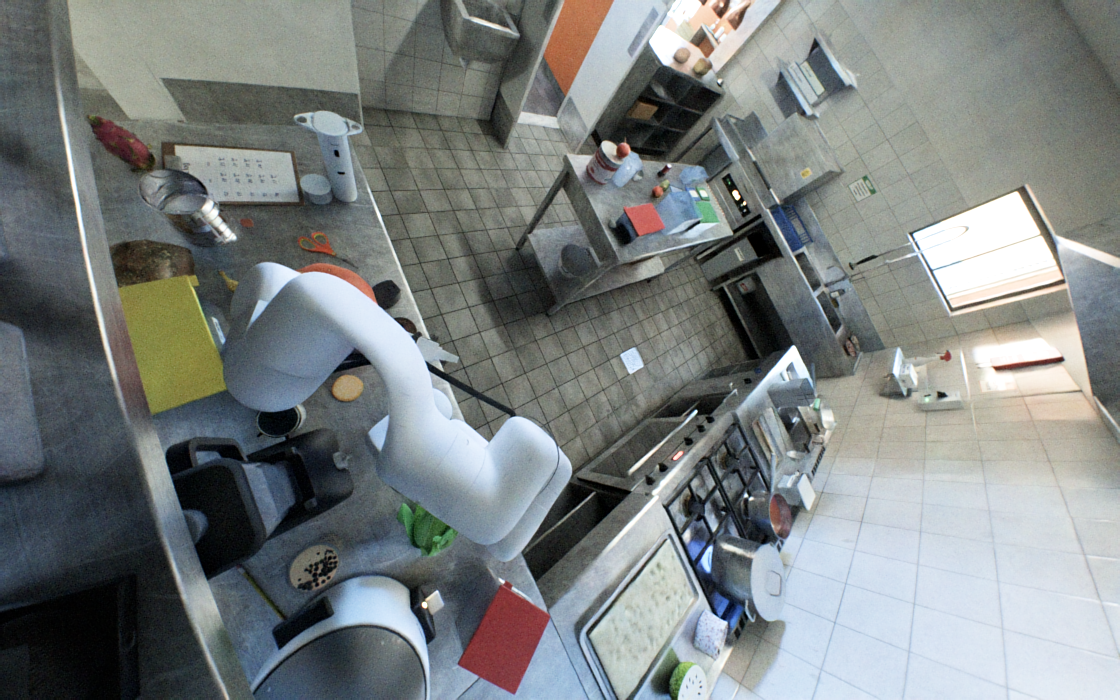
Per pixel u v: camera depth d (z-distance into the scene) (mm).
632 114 2936
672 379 2711
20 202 245
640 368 2548
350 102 1733
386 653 473
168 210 622
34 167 256
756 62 2927
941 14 1951
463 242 2065
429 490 257
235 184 748
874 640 876
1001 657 692
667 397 2606
